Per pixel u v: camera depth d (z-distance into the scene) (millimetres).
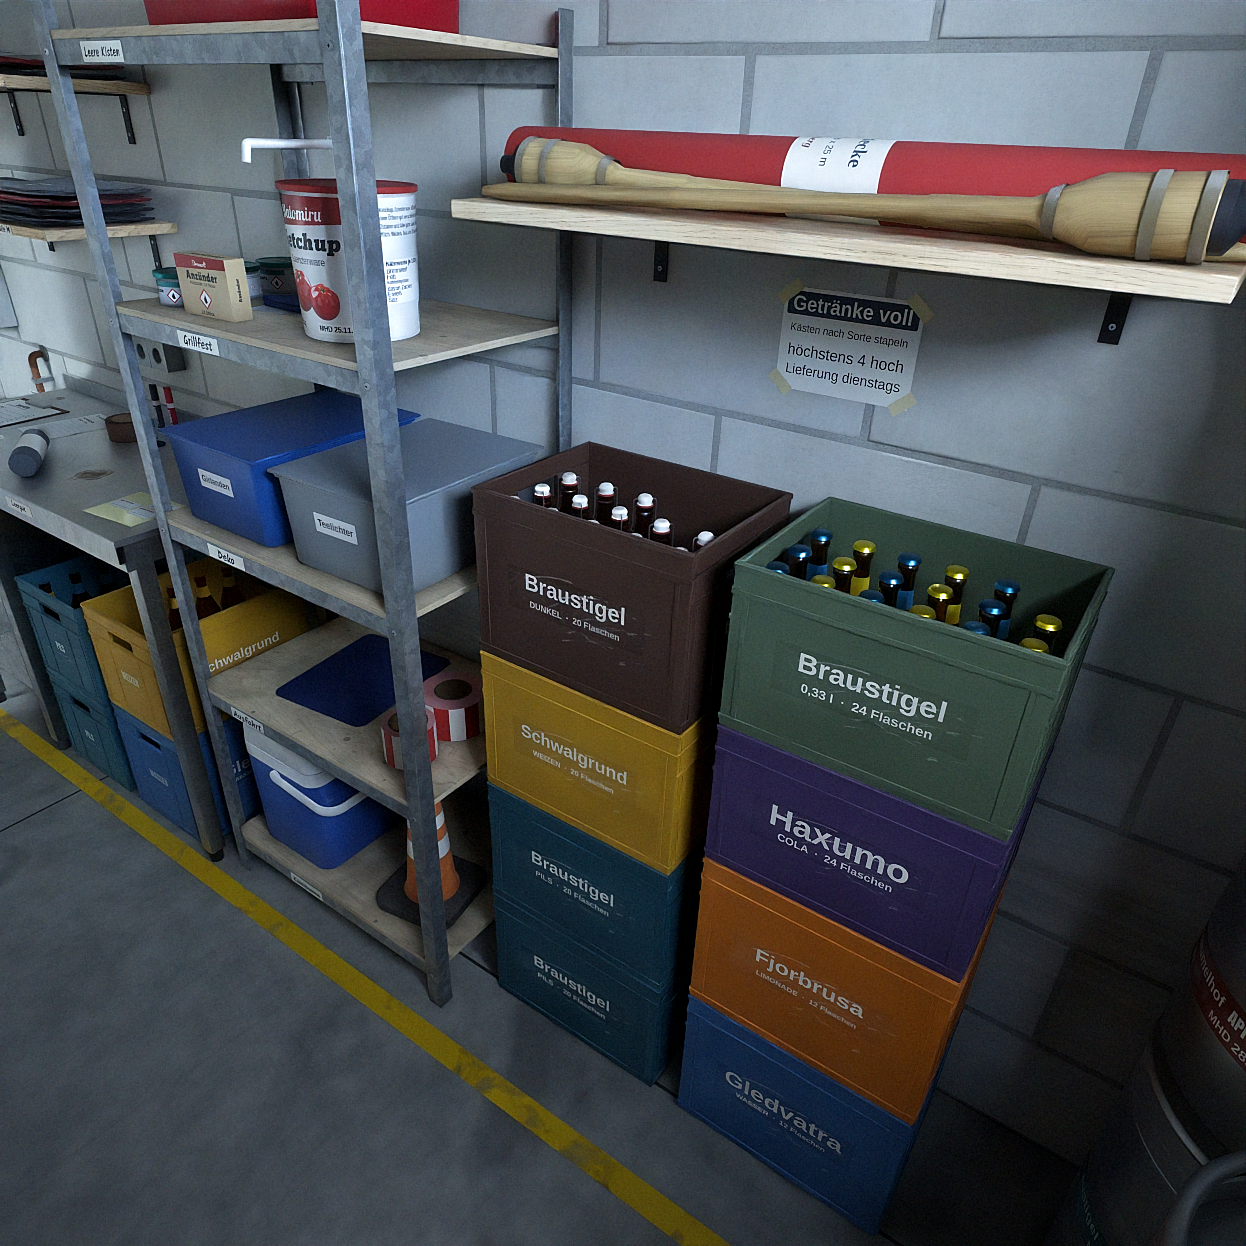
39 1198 1524
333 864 2045
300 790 1937
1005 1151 1652
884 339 1240
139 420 1635
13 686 2862
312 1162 1592
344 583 1515
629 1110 1696
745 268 1319
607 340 1510
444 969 1840
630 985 1630
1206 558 1118
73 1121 1641
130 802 2402
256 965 1956
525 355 1627
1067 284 796
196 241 2057
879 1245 1504
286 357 1317
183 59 1193
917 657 1029
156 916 2065
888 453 1305
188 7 1261
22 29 2125
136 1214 1507
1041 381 1148
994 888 1102
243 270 1430
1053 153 903
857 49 1122
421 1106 1689
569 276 1487
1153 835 1299
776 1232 1516
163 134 1975
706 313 1384
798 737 1176
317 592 1523
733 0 1182
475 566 1591
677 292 1399
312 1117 1663
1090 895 1396
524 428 1698
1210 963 1048
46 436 2164
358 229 1124
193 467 1653
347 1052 1781
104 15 1931
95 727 2381
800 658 1124
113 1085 1704
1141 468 1121
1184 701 1202
